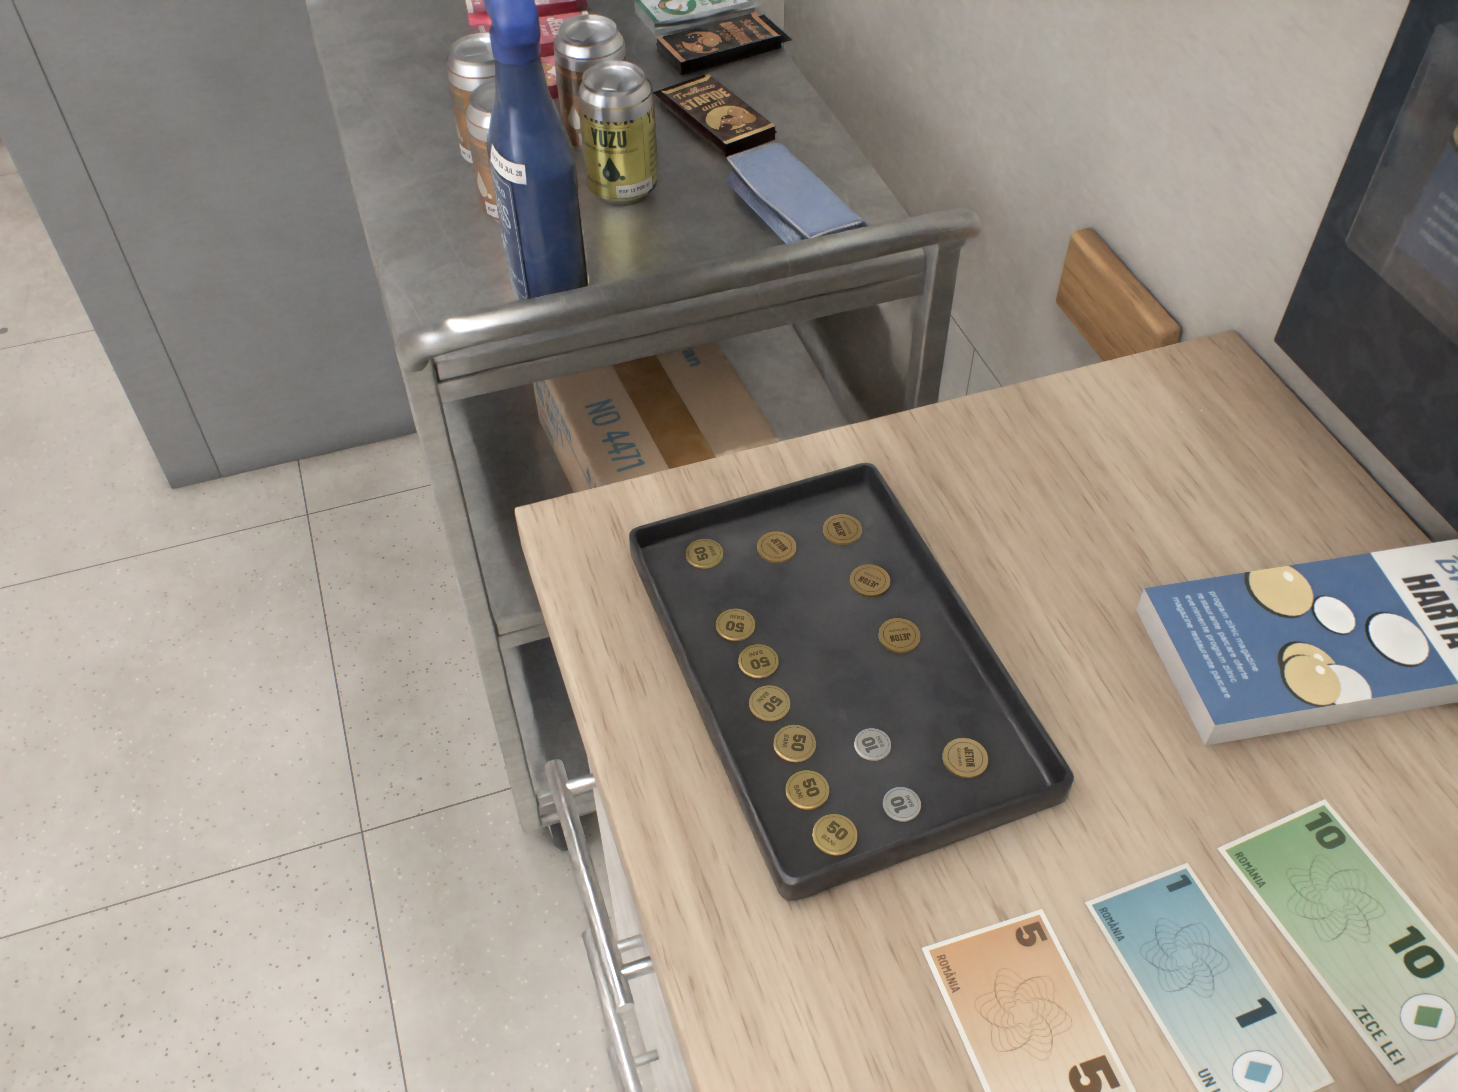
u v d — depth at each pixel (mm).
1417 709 739
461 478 1434
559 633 779
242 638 1904
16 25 1534
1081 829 690
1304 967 639
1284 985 633
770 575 802
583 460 1290
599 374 1352
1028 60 1150
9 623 1926
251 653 1886
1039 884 669
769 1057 612
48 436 2190
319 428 2115
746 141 1244
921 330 1164
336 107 1310
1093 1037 616
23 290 2454
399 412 2146
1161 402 909
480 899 1630
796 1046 615
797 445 884
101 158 1680
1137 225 1052
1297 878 670
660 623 783
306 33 1652
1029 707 715
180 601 1951
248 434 2077
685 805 701
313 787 1738
